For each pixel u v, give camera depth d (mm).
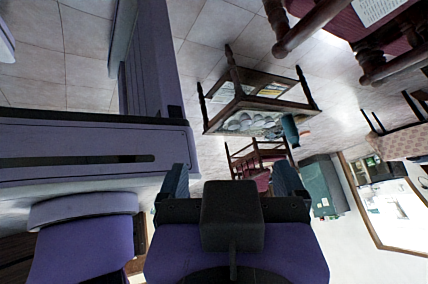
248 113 1427
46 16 1087
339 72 2033
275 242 121
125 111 1047
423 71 2268
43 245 383
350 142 4813
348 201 5213
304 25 583
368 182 7410
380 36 1051
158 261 117
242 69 1480
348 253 5211
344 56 1815
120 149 427
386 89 2582
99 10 1084
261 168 2607
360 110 3032
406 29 882
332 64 1891
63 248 375
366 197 7448
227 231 108
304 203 144
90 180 386
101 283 398
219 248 115
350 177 5261
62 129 393
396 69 880
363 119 3473
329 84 2211
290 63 1771
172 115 555
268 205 145
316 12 554
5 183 337
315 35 1523
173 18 1200
